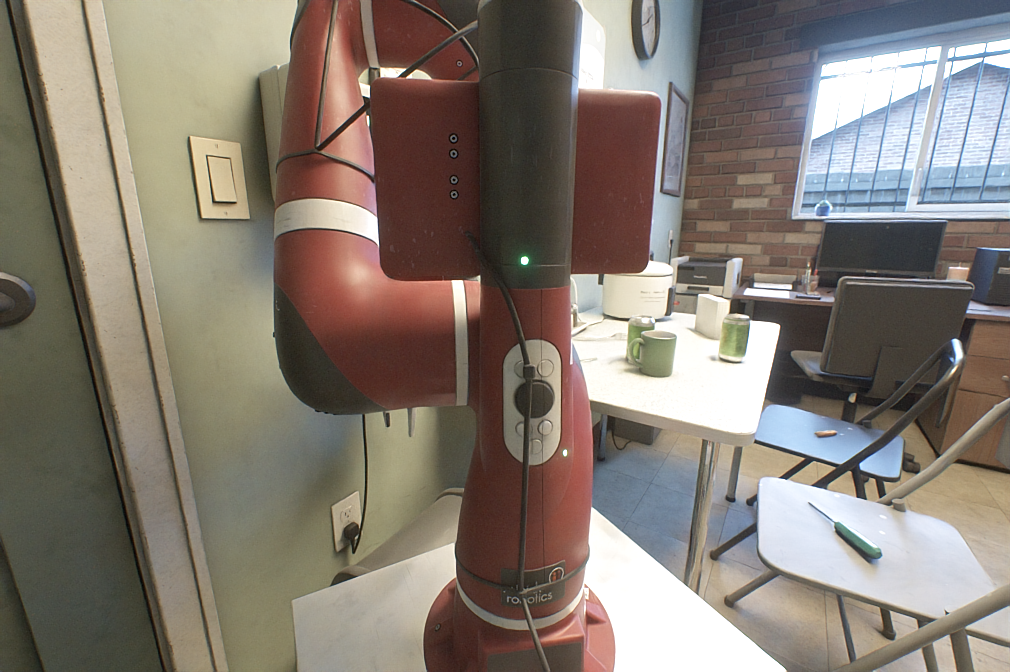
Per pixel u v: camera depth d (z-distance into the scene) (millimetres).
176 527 655
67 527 562
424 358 401
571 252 368
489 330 367
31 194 494
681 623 491
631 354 1024
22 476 520
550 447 372
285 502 820
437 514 912
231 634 767
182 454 644
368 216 451
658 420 810
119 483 606
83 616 588
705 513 856
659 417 808
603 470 1978
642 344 1018
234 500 739
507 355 360
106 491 591
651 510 1696
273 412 776
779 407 1554
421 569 568
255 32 664
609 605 514
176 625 674
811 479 1909
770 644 1145
